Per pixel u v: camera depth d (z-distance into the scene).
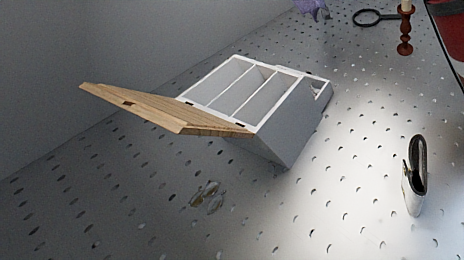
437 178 0.504
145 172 0.504
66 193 0.469
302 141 0.544
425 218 0.445
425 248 0.410
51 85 0.514
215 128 0.323
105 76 0.589
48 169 0.506
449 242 0.417
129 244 0.407
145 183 0.487
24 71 0.477
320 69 0.777
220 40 0.839
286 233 0.423
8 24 0.447
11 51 0.457
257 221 0.437
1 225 0.426
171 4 0.676
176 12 0.693
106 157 0.529
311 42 0.899
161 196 0.468
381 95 0.690
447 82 0.738
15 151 0.493
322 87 0.622
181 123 0.285
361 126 0.605
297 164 0.523
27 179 0.489
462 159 0.539
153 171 0.506
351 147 0.558
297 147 0.528
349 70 0.775
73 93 0.547
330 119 0.620
